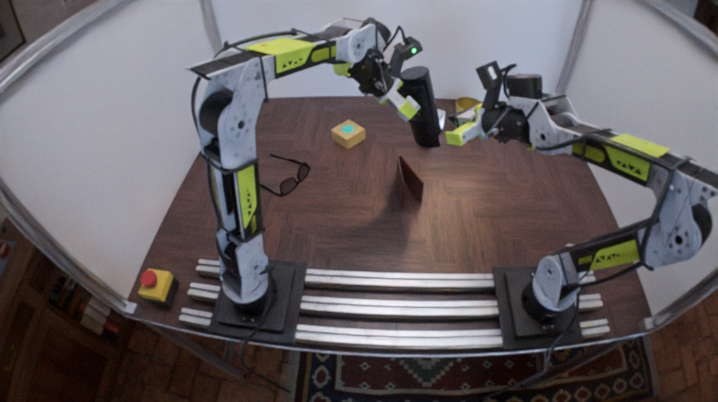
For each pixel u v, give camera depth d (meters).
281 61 0.380
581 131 0.387
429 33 0.975
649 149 0.296
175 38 0.793
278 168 0.937
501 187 0.860
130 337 1.340
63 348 0.861
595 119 0.861
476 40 0.974
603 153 0.337
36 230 0.383
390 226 0.787
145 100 0.708
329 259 0.731
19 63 0.304
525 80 0.447
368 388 1.226
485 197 0.838
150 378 1.212
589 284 0.398
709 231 0.233
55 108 0.427
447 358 1.296
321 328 0.593
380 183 0.883
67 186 0.478
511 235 0.753
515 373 1.217
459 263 0.711
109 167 0.601
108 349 1.124
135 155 0.691
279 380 1.255
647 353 1.152
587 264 0.408
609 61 0.750
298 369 1.285
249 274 0.520
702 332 1.134
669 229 0.262
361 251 0.743
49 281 0.843
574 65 0.952
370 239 0.764
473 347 0.573
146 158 0.736
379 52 0.542
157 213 0.793
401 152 0.965
